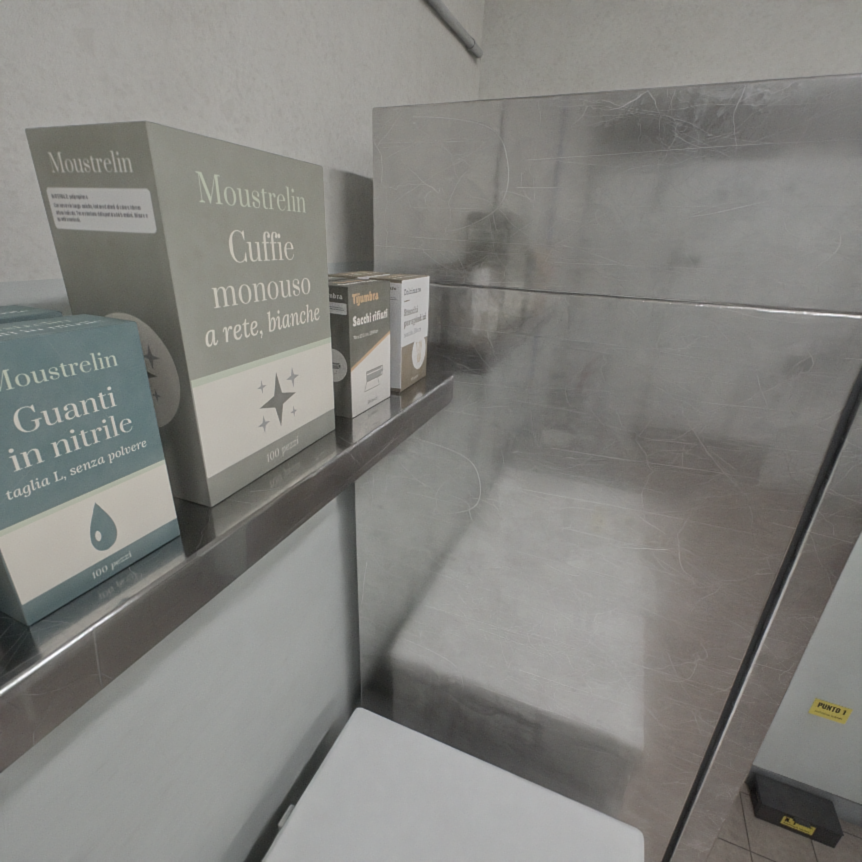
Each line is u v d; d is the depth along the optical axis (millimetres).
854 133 503
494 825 859
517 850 825
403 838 836
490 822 863
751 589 715
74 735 542
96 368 242
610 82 1199
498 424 783
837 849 1576
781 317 583
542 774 1034
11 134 391
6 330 224
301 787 1093
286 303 382
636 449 709
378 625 1073
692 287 609
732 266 584
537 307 693
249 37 589
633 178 593
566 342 694
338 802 885
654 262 615
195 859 784
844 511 632
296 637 952
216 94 561
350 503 1061
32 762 503
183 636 669
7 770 481
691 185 572
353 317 483
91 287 308
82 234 294
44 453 228
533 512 815
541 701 960
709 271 595
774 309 584
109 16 442
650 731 880
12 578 225
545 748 1003
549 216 645
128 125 254
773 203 548
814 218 539
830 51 1031
